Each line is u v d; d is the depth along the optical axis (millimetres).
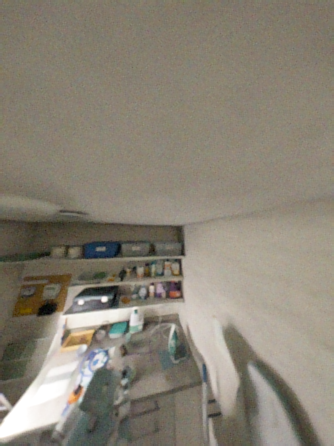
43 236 1317
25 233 1204
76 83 76
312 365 303
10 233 1071
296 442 289
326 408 277
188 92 80
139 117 98
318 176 194
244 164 163
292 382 340
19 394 995
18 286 1167
